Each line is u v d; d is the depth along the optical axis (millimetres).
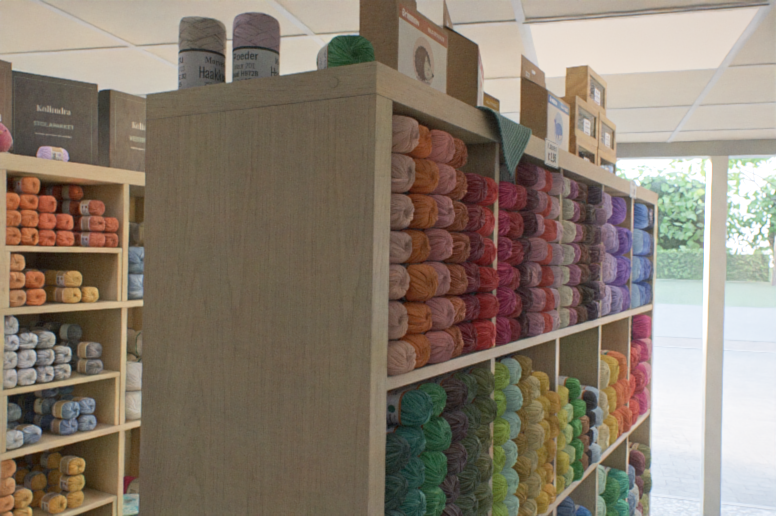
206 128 940
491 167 1130
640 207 2128
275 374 879
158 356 987
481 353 1093
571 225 1447
